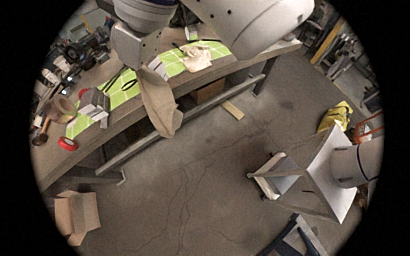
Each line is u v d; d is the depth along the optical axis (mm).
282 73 1733
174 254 705
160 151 1128
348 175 249
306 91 1552
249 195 937
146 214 855
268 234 767
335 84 1737
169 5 102
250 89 1514
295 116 1319
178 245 745
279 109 1365
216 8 65
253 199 920
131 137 835
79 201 666
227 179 1008
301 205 855
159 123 459
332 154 331
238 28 71
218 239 773
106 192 914
